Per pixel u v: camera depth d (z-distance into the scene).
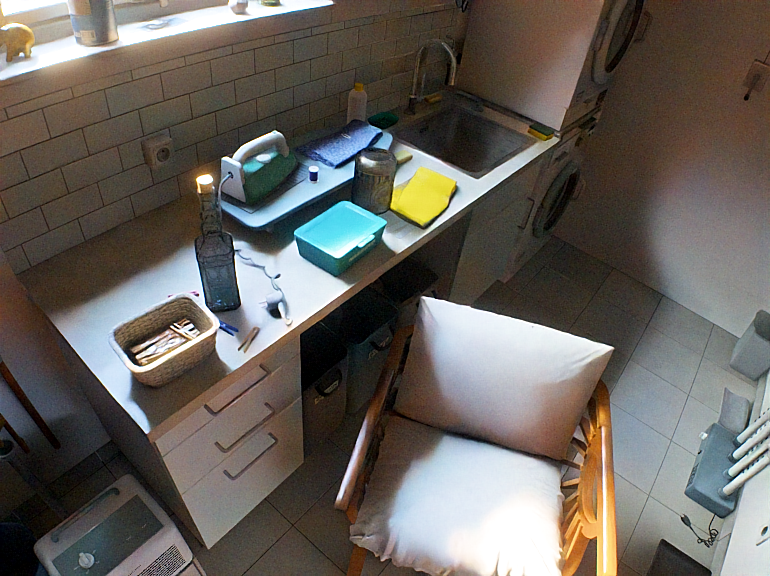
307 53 1.513
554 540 1.258
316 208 1.458
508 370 1.367
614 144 2.578
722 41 2.007
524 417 1.407
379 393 1.321
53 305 1.069
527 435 1.435
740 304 2.543
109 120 1.122
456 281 2.013
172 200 1.402
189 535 1.575
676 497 1.885
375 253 1.341
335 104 1.747
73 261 1.178
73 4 0.956
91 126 1.093
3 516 1.432
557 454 1.505
